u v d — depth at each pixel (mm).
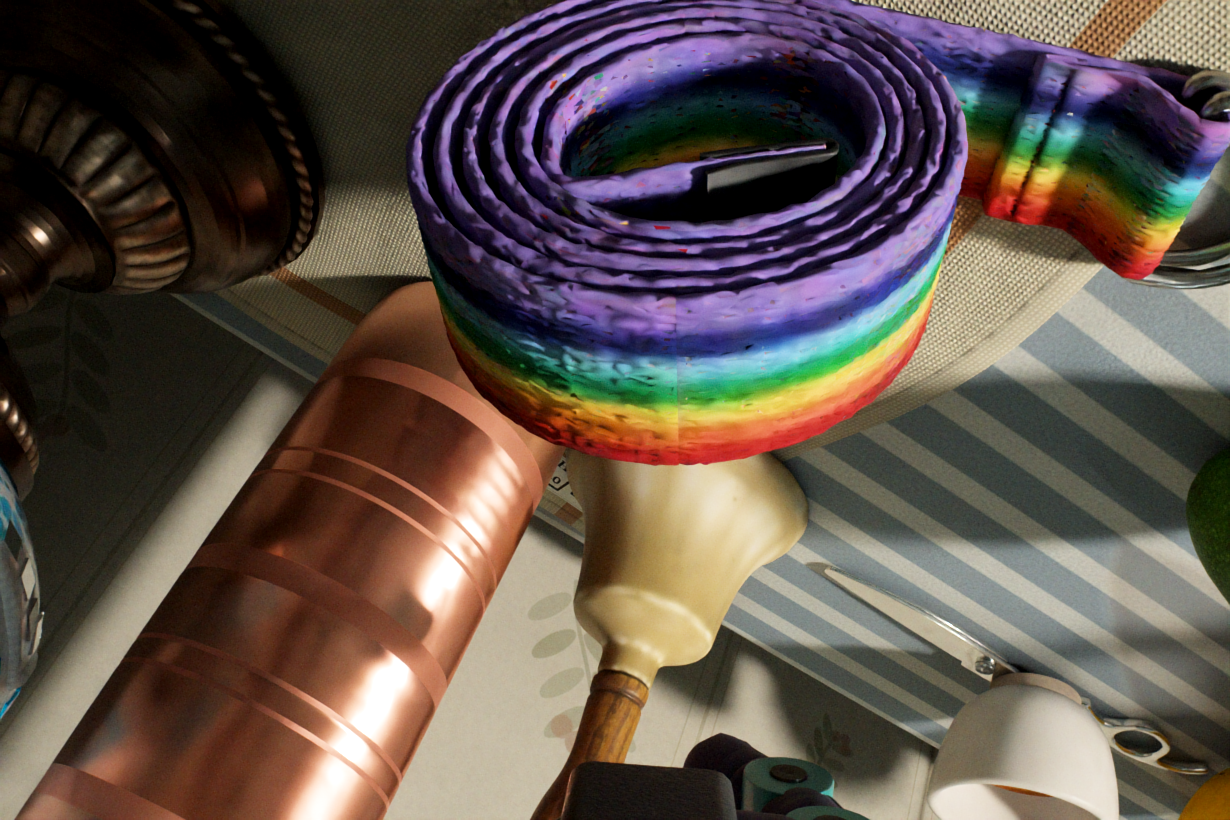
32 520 385
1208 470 237
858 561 339
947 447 282
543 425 169
